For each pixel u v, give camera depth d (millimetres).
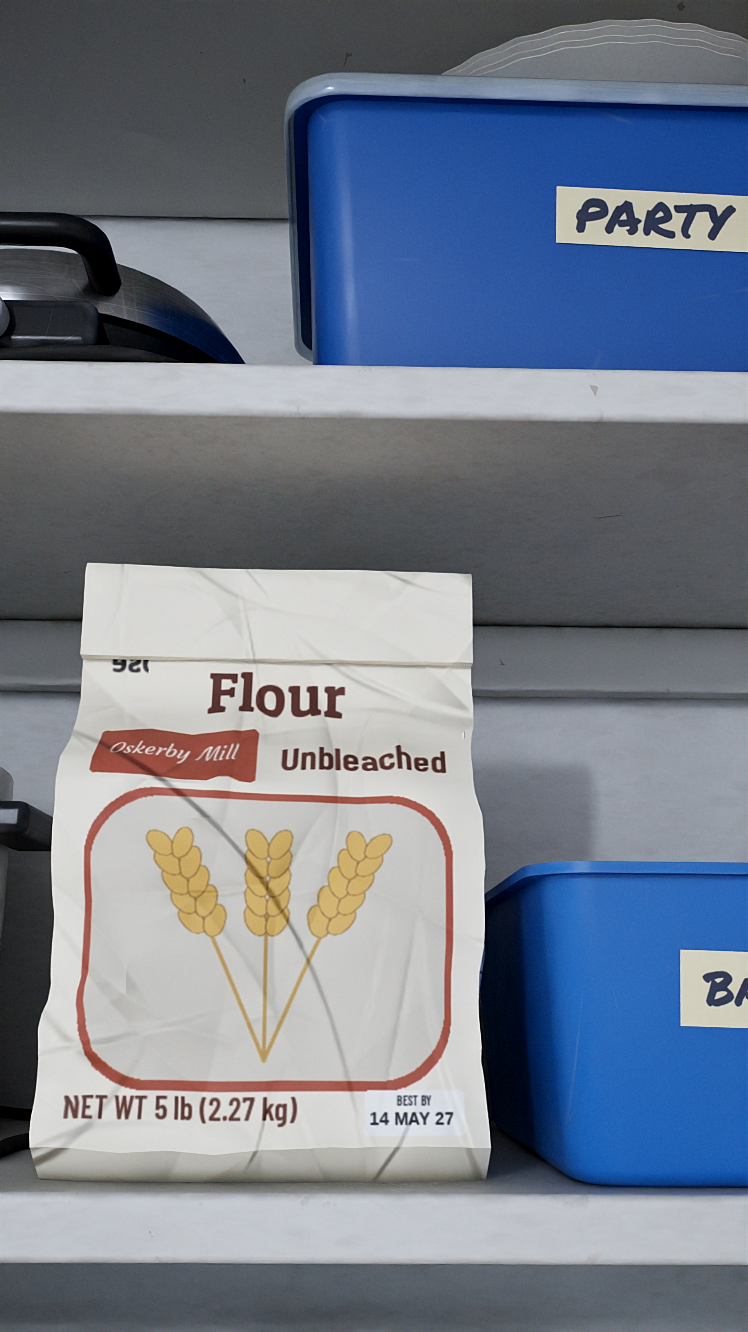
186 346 611
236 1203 437
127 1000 462
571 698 796
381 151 566
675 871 467
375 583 554
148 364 511
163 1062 461
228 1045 466
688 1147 457
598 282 558
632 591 718
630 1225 438
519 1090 570
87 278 584
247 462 551
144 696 541
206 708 537
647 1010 464
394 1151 460
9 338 537
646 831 777
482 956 520
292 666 550
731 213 565
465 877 487
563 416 509
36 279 576
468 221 561
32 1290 710
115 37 703
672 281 559
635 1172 455
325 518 614
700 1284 718
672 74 596
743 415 510
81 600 741
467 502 593
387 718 538
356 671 551
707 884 472
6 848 617
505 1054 608
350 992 474
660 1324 712
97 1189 445
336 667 551
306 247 680
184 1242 434
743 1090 461
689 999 465
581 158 568
